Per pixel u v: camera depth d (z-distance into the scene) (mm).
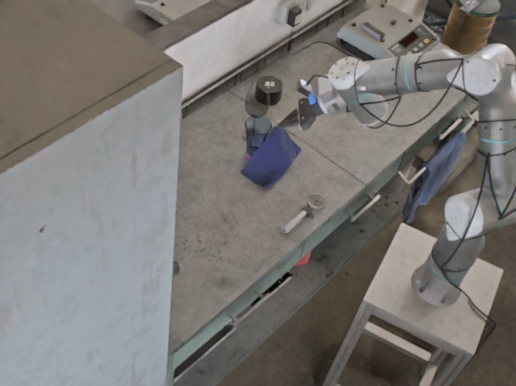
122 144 992
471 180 3331
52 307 1120
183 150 2306
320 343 2727
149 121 1007
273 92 2412
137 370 1562
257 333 2547
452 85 1683
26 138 885
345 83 1870
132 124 981
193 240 2045
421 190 2598
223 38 2366
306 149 2304
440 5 3596
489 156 1701
